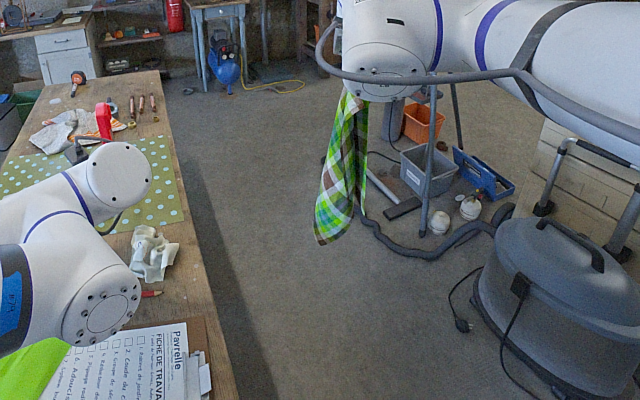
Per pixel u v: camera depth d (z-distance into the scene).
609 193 0.981
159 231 0.752
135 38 3.060
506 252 0.942
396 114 2.182
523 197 1.267
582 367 0.807
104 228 0.755
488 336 0.988
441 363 0.933
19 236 0.365
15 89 2.942
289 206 1.790
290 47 3.914
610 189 0.977
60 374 0.438
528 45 0.210
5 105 2.575
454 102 1.838
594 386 0.813
